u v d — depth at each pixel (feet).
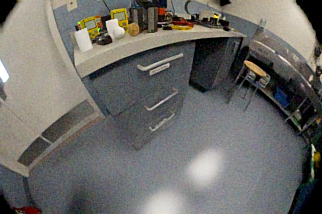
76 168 2.494
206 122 3.503
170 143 3.104
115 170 2.589
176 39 1.082
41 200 1.207
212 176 2.345
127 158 2.834
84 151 2.910
